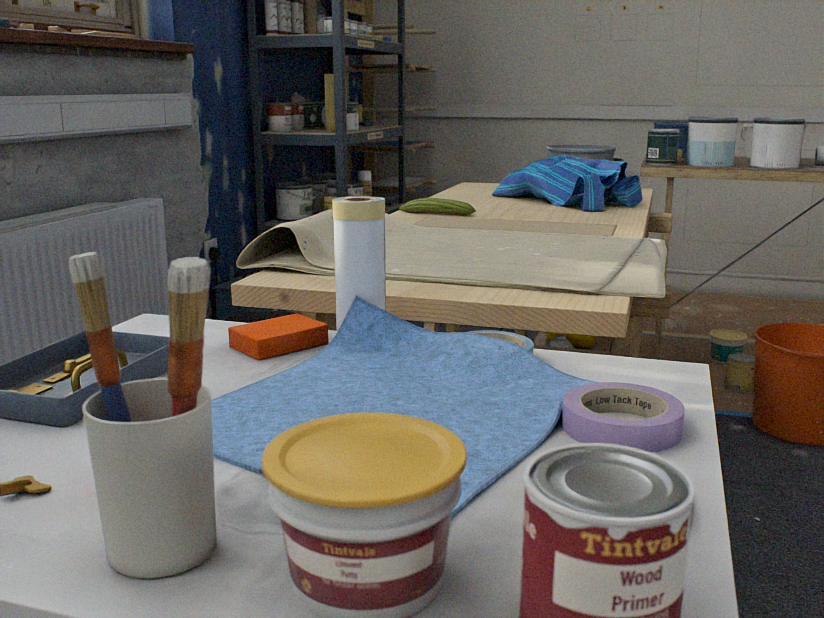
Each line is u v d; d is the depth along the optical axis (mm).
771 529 1985
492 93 4401
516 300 1160
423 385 844
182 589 505
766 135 2634
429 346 925
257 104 3279
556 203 2100
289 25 3372
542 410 777
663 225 2163
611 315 1097
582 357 945
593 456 471
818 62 3894
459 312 1161
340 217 916
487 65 4370
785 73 3950
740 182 4140
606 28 4144
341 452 495
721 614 479
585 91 4254
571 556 411
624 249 1488
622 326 1096
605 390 777
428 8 4386
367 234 917
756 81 3998
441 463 482
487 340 892
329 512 444
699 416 773
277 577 518
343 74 3155
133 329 1060
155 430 486
